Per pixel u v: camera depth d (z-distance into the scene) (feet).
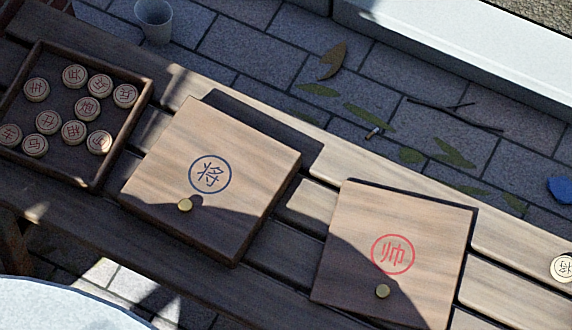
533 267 6.706
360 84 8.776
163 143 6.870
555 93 8.400
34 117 7.080
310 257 6.742
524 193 8.429
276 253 6.753
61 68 7.206
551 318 6.590
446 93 8.741
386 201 6.826
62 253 8.289
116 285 8.195
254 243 6.777
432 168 8.510
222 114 6.938
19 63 7.240
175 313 8.114
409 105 8.706
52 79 7.177
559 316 6.594
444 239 6.733
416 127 8.637
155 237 6.797
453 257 6.691
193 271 6.716
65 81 7.122
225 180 6.777
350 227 6.766
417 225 6.767
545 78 8.405
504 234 6.784
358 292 6.617
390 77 8.796
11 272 8.013
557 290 6.716
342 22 8.914
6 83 7.189
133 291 8.177
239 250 6.624
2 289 5.670
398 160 8.537
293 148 7.004
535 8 8.684
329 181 6.938
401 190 6.894
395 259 6.689
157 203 6.726
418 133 8.618
